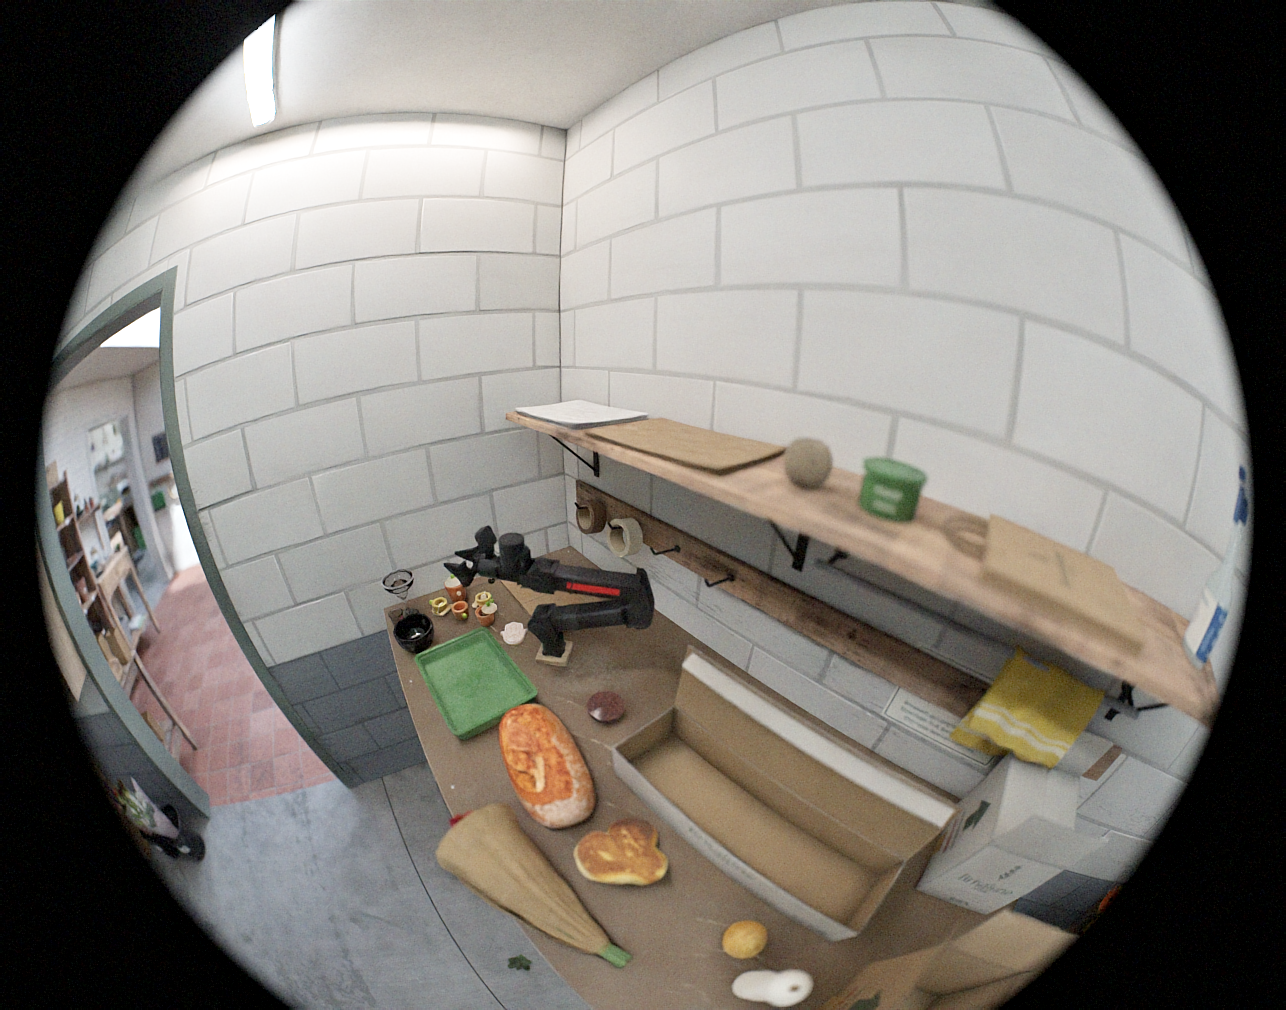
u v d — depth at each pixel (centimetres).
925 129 27.7
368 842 87.9
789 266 59.1
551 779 55.8
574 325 117.4
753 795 59.8
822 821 47.1
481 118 73.1
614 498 120.5
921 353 46.3
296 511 83.3
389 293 83.7
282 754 108.1
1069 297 22.9
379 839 91.5
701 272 74.5
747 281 66.9
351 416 88.7
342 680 103.6
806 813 49.8
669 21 35.9
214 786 62.5
